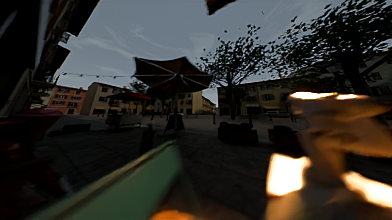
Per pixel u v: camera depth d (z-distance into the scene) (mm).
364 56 4778
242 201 618
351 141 163
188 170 948
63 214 535
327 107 207
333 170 253
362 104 181
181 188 722
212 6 933
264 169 970
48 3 1003
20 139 1356
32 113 1399
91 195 659
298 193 189
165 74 1895
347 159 1183
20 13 949
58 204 115
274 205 165
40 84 4847
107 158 1191
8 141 635
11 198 309
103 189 711
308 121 219
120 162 1097
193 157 1226
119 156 1247
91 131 2885
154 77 1947
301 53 5944
